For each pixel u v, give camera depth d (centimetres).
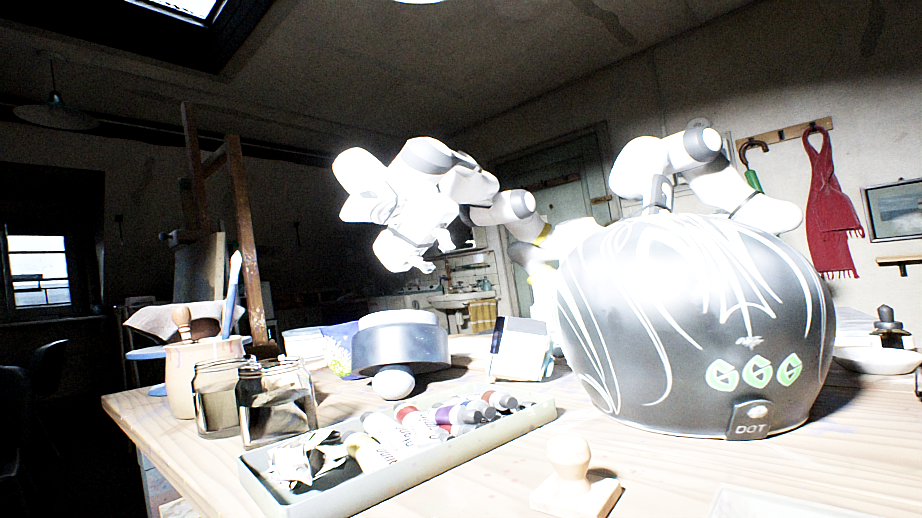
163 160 282.1
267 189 342.3
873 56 171.5
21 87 210.8
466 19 189.7
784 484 26.7
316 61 212.3
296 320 383.0
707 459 31.0
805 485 26.4
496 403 41.8
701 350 31.2
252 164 320.0
